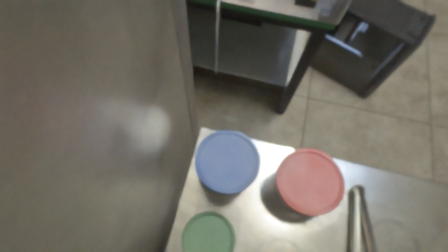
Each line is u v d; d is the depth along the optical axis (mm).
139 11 298
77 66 216
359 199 581
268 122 1590
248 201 581
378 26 1261
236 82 1694
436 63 1748
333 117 1603
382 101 1643
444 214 572
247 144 549
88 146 260
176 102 549
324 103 1637
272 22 1019
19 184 185
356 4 1310
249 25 1565
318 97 1653
